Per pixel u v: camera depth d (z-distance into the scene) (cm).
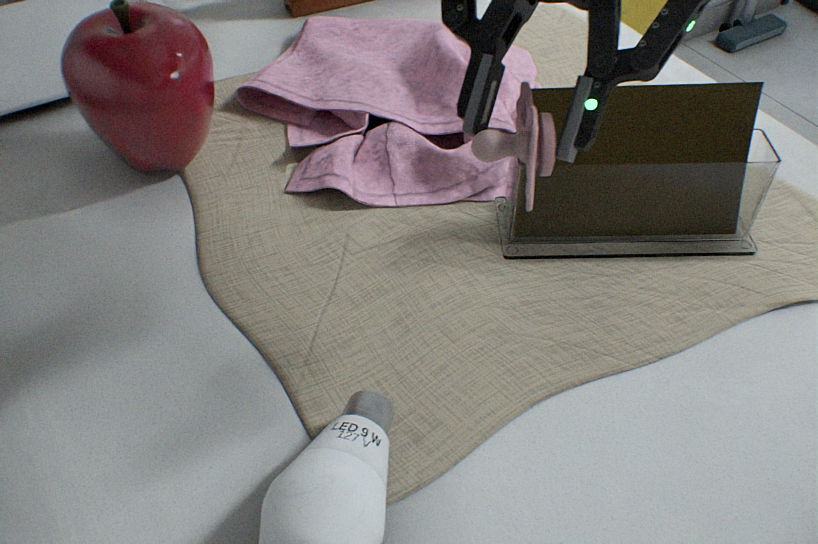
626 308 47.5
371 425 37.6
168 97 49.1
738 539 37.4
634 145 48.3
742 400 43.0
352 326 46.3
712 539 37.4
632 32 70.8
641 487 39.2
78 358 44.5
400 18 72.2
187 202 54.0
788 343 45.8
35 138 58.9
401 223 52.6
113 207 53.5
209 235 51.6
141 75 47.8
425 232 52.0
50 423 41.5
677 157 48.9
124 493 38.7
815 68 232.9
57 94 60.1
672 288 48.7
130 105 48.5
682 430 41.6
